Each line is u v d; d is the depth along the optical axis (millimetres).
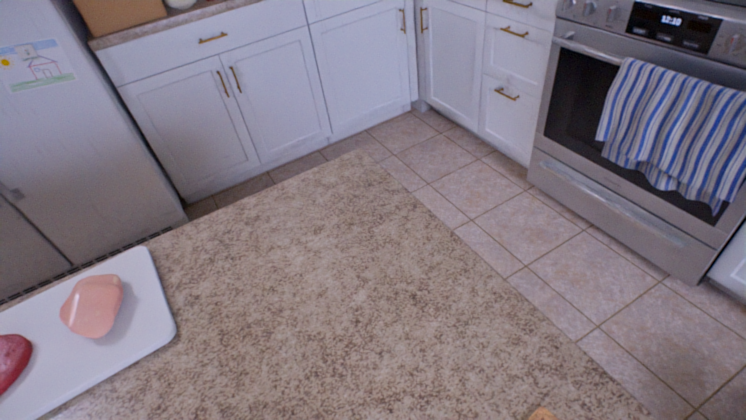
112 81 1638
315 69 2042
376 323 494
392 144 2368
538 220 1792
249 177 2315
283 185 719
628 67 1181
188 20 1643
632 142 1260
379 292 526
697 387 1224
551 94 1557
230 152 2074
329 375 454
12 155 1476
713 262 1343
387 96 2368
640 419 382
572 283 1540
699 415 1171
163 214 1901
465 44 1924
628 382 1261
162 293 560
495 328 468
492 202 1912
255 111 2017
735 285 1292
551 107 1584
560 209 1822
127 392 472
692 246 1324
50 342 524
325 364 465
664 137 1173
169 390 467
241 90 1882
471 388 424
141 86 1699
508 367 434
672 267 1422
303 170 2300
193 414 443
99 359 496
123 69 1633
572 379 417
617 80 1228
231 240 634
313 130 2247
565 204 1744
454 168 2132
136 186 1764
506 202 1899
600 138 1373
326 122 2250
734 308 1385
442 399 419
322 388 445
